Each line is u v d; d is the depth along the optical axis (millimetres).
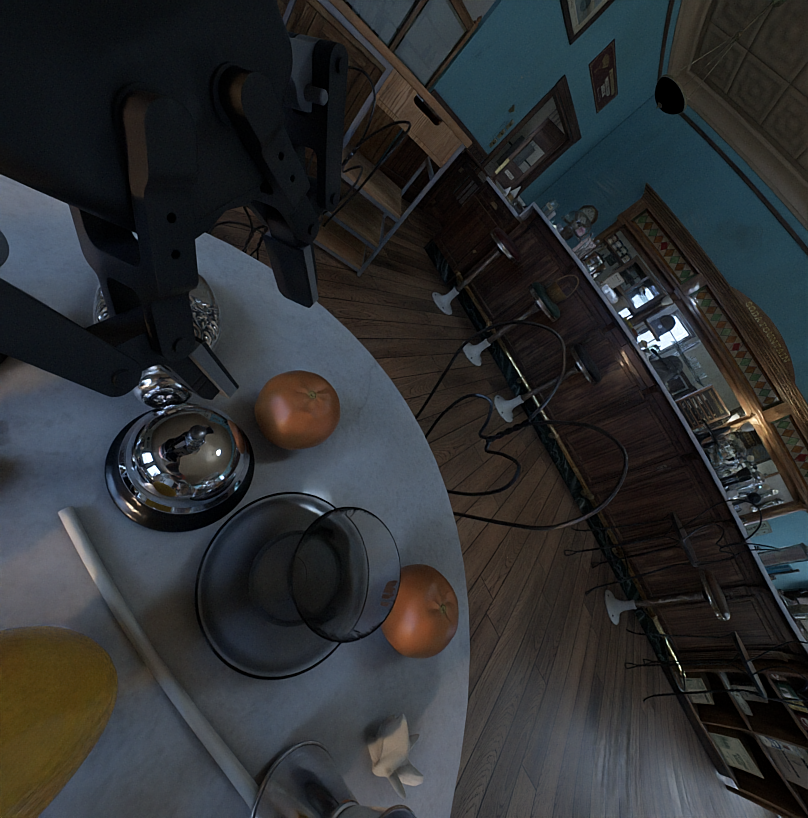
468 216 2641
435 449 1512
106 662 88
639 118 3613
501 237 2009
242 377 225
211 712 118
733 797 1905
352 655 178
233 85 56
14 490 108
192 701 114
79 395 143
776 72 2268
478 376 2336
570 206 4412
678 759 1627
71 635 83
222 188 73
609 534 2193
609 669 1602
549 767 968
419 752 168
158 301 69
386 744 149
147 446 130
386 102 1126
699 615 1973
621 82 3069
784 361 2981
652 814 1204
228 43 54
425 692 195
